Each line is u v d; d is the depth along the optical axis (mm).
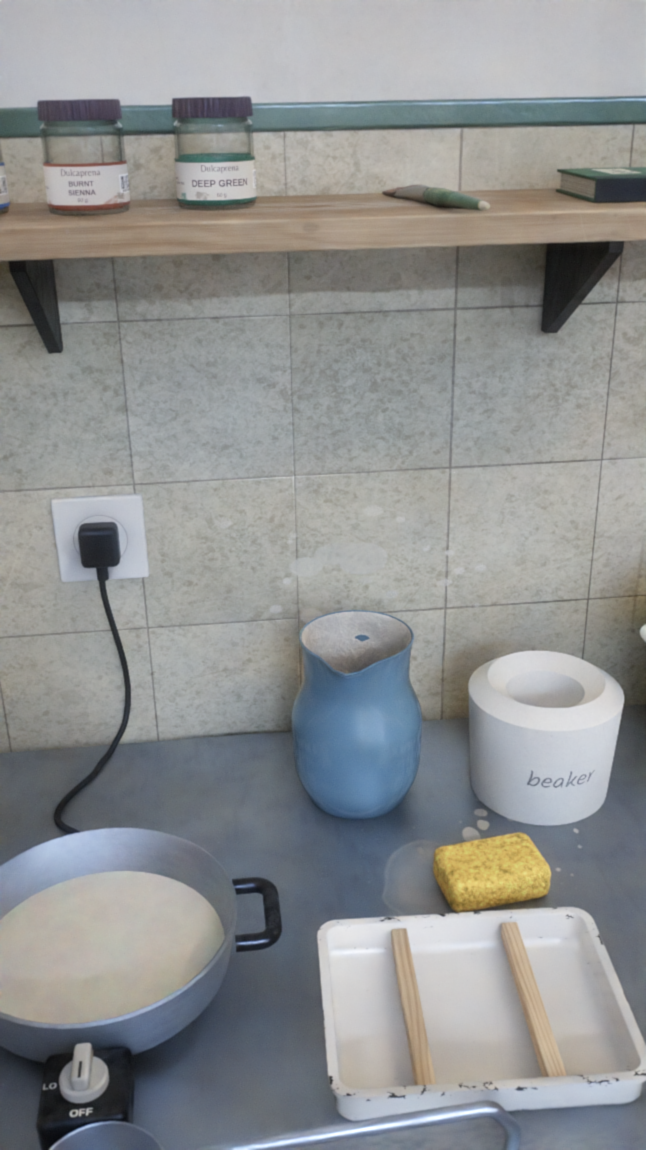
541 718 910
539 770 925
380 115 884
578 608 1104
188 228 730
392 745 925
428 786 1012
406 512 1038
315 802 975
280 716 1117
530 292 963
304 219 737
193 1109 694
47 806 993
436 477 1027
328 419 991
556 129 908
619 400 1015
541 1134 673
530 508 1051
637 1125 678
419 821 963
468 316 966
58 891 846
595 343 990
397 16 866
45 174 772
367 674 894
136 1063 727
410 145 900
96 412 963
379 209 784
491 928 812
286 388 974
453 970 796
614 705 932
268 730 1123
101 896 840
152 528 1015
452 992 776
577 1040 735
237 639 1074
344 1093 668
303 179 902
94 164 757
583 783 936
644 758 1048
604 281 967
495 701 935
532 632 1110
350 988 781
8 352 933
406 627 952
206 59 863
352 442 1002
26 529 1001
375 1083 706
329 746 923
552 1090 678
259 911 861
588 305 974
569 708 914
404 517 1040
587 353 993
